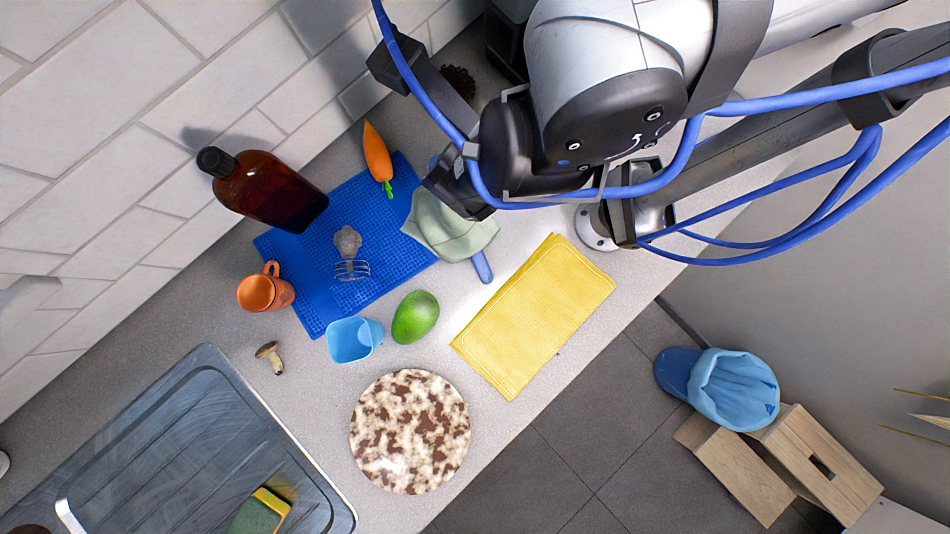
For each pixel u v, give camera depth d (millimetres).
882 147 498
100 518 521
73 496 524
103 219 394
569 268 554
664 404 1417
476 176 228
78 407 533
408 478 513
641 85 123
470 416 534
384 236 561
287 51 399
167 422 536
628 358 1436
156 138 368
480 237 538
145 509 522
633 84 124
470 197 322
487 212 358
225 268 557
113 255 441
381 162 534
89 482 526
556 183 216
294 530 520
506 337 542
